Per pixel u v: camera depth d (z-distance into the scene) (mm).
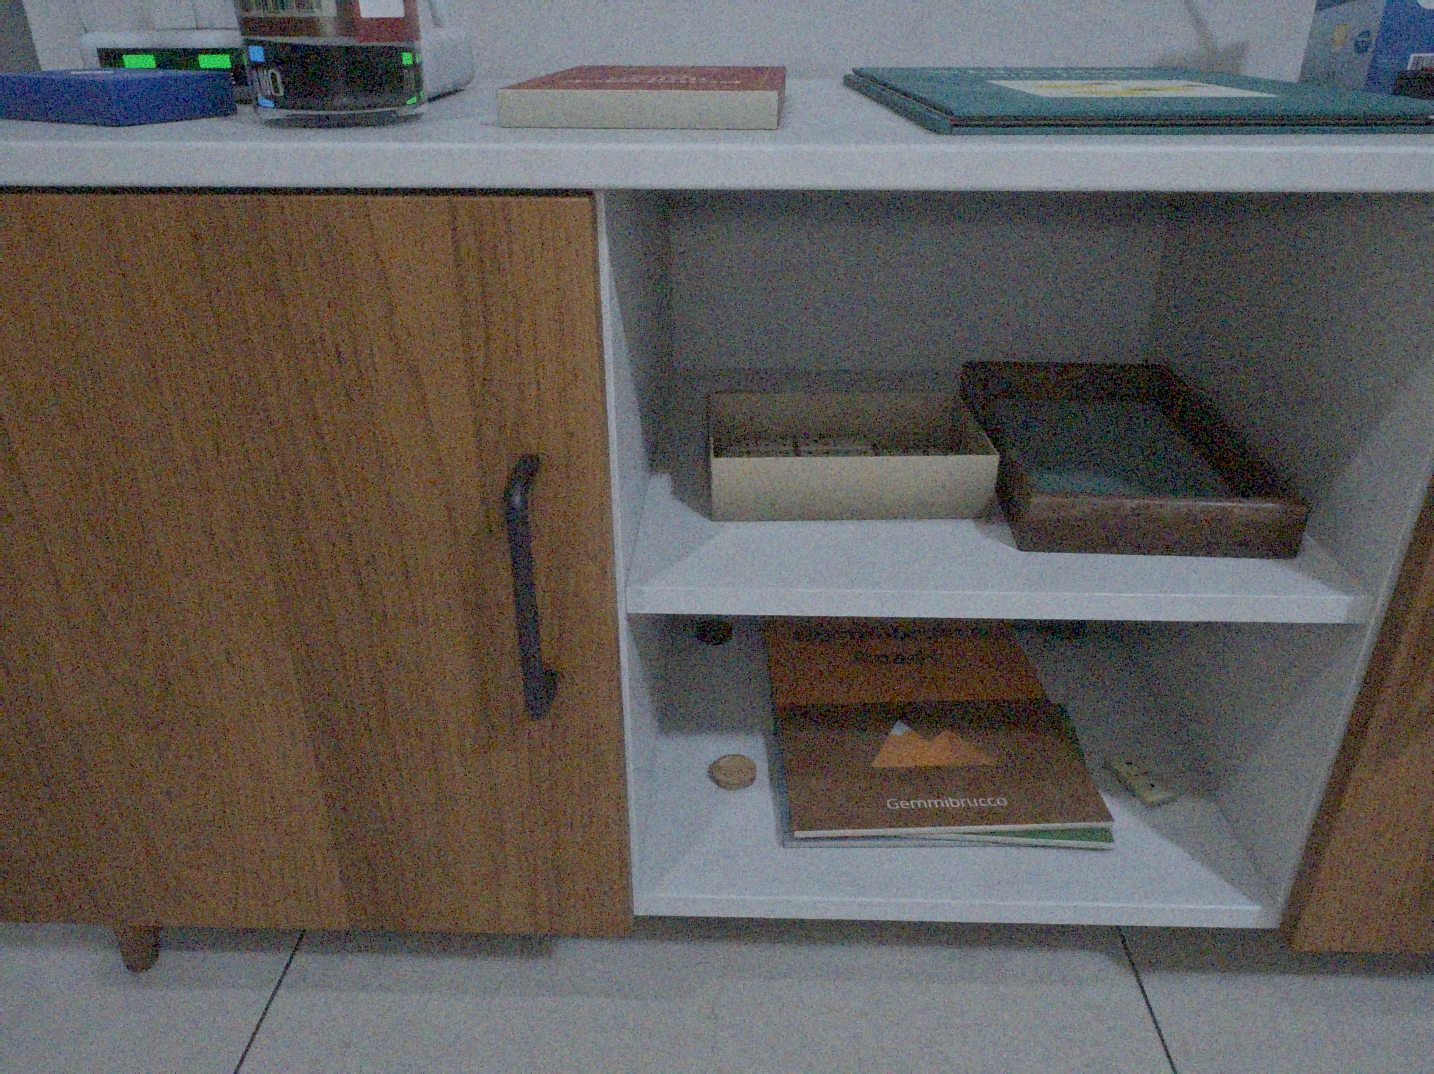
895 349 847
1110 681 828
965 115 437
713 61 773
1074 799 679
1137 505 553
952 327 837
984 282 820
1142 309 827
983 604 536
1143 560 563
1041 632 892
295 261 442
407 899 610
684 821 686
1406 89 572
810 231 806
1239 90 529
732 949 751
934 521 605
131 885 611
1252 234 661
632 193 549
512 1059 673
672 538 585
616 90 456
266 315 453
